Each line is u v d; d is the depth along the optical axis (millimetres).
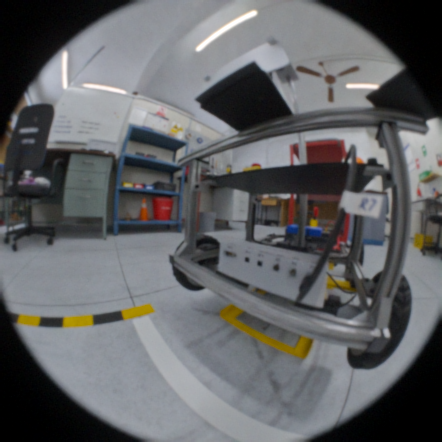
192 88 2099
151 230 1627
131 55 823
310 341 197
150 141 1483
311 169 150
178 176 1961
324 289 171
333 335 72
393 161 57
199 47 996
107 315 222
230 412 60
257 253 203
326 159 900
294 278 161
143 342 187
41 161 266
